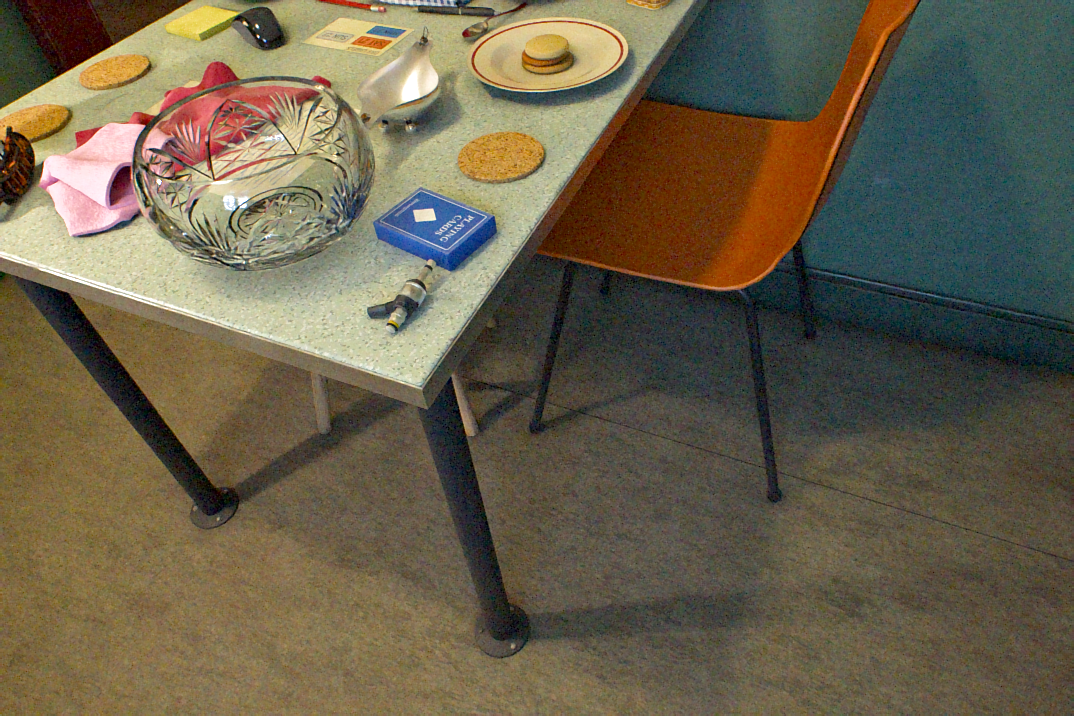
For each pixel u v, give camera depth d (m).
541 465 1.375
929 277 1.425
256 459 1.434
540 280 1.736
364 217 0.696
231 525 1.335
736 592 1.179
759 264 1.006
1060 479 1.276
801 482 1.309
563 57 0.854
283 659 1.159
